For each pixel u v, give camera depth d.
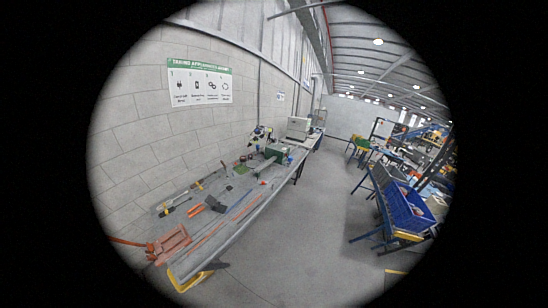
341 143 4.983
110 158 0.202
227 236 0.427
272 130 1.131
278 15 0.464
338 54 4.965
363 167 2.504
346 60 5.427
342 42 3.256
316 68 2.838
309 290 0.427
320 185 1.999
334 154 3.523
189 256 0.270
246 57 0.748
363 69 5.670
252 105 1.180
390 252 0.437
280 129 2.094
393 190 0.650
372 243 0.751
